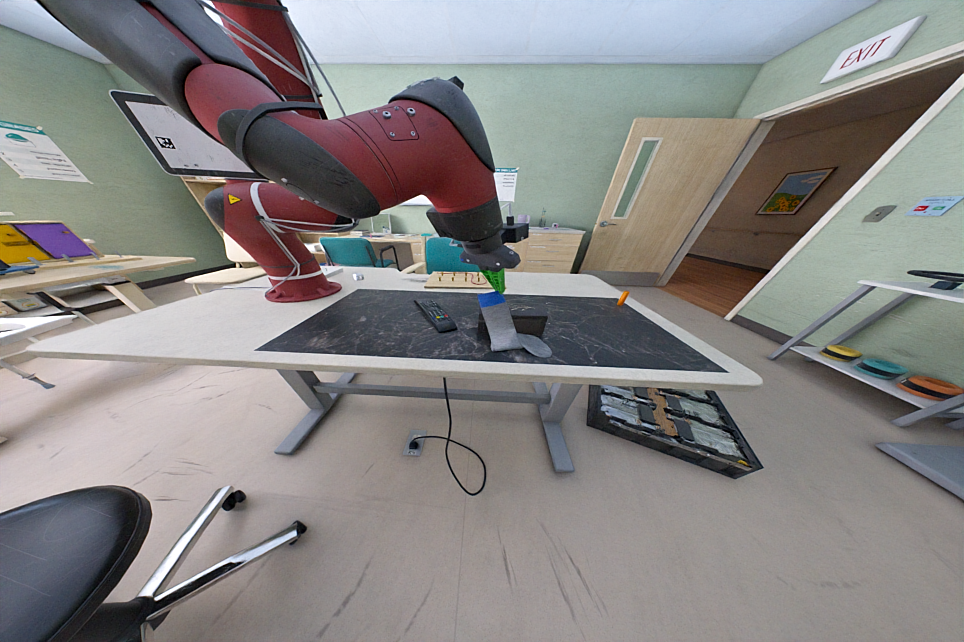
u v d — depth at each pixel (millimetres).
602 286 851
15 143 1769
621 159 2130
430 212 299
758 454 897
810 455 898
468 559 609
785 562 617
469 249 326
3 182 1736
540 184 2585
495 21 1564
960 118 1099
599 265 2823
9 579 301
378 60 2001
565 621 520
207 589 552
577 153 2386
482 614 526
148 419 984
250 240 533
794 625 521
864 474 835
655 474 820
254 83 154
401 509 708
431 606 535
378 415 1029
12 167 1764
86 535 342
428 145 187
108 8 130
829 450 919
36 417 981
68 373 1238
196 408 1043
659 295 2668
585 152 2377
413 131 178
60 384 1162
